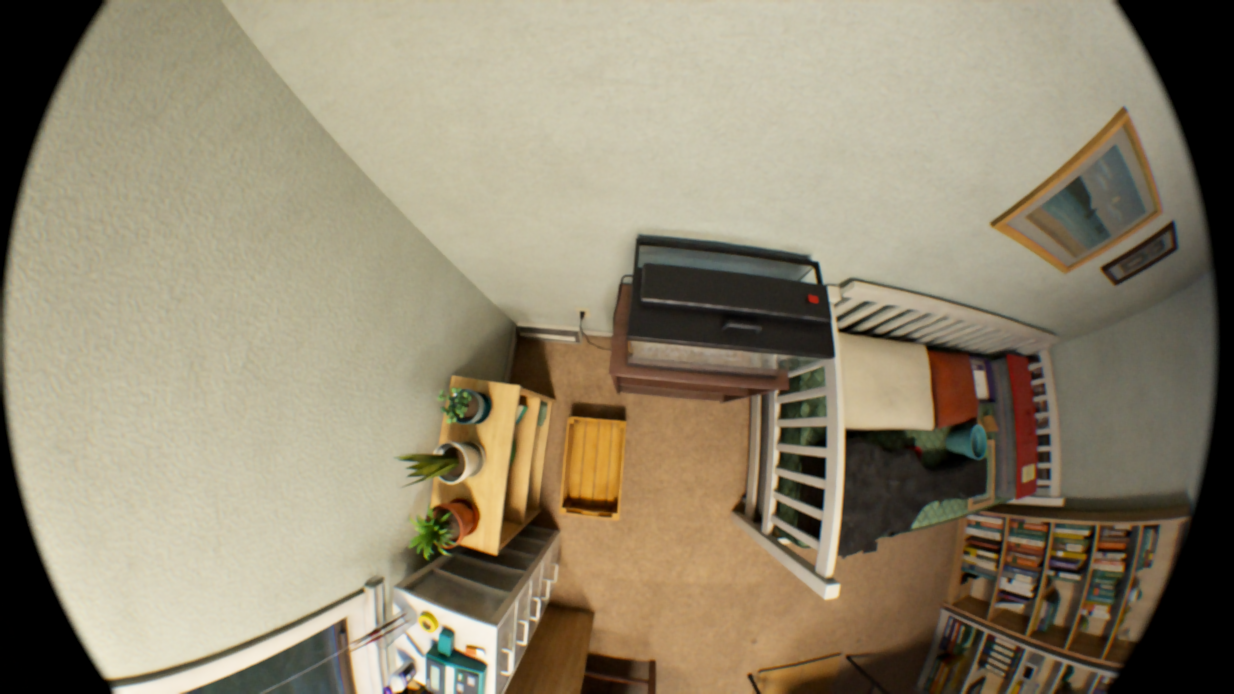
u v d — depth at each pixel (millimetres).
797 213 570
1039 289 438
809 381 1012
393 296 731
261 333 354
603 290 1117
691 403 1550
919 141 301
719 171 509
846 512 727
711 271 617
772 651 1055
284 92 269
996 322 652
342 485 546
